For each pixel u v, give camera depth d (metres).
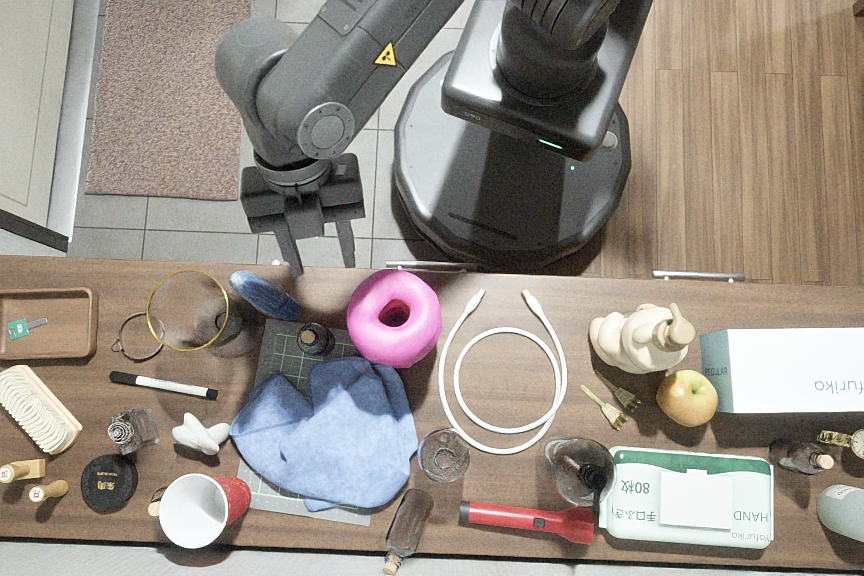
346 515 0.855
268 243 1.777
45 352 0.881
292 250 0.692
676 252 1.776
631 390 0.882
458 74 1.017
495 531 0.856
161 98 1.823
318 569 0.796
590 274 1.767
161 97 1.824
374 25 0.470
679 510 0.810
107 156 1.799
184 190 1.786
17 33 1.621
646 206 1.794
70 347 0.883
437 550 0.852
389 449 0.837
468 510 0.837
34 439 0.843
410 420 0.867
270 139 0.557
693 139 1.821
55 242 1.713
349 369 0.867
